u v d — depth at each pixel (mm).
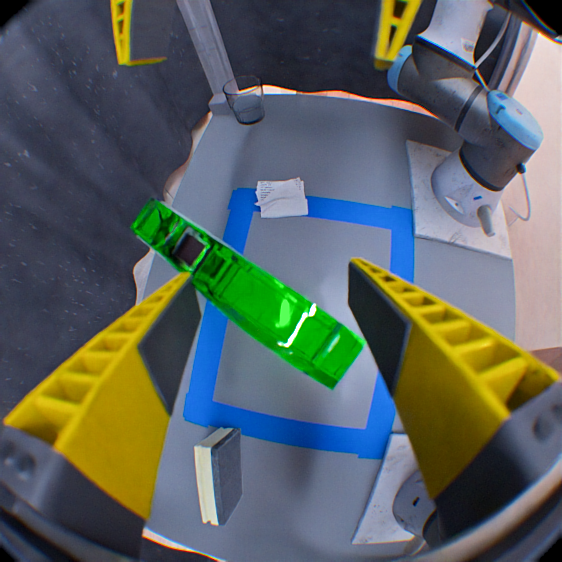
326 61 371
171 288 86
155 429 52
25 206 169
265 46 361
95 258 295
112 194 308
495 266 319
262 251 371
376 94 418
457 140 386
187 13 230
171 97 347
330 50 343
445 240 331
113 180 299
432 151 371
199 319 100
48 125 160
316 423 305
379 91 409
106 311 316
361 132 409
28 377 179
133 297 372
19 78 81
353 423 299
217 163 426
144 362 53
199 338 351
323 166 397
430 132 396
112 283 322
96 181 270
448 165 301
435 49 163
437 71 187
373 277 75
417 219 343
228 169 418
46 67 102
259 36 337
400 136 399
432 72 192
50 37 77
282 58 379
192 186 419
